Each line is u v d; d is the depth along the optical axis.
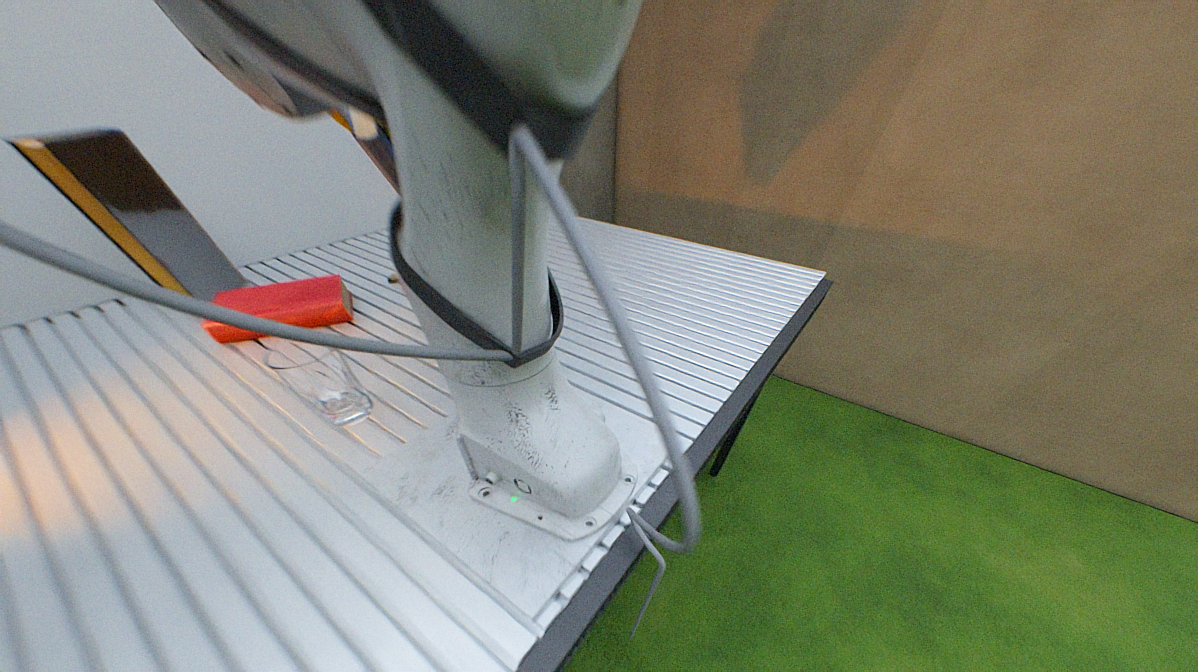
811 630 1.107
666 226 1.816
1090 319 1.201
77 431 0.445
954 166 1.153
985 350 1.413
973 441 1.654
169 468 0.407
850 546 1.304
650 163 1.665
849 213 1.377
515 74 0.118
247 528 0.356
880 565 1.255
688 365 0.560
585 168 1.617
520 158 0.132
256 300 0.615
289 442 0.437
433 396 0.500
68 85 0.555
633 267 0.837
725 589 1.191
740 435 1.693
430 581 0.321
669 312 0.680
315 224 0.875
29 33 0.515
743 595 1.178
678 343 0.604
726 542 1.309
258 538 0.350
